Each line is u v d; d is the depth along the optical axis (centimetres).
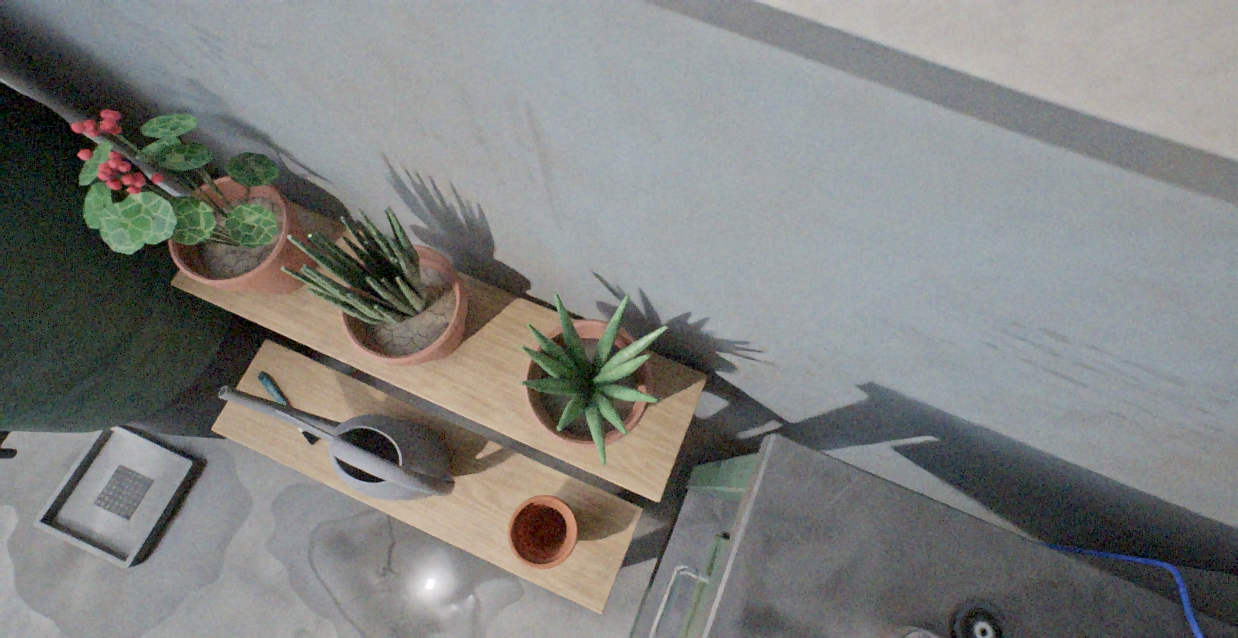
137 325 94.9
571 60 33.9
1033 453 63.4
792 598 54.4
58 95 96.6
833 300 49.0
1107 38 20.7
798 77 28.1
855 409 75.7
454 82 41.5
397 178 65.6
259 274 76.6
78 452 142.5
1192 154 23.5
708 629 53.7
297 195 92.8
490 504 107.8
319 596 134.0
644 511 140.1
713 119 33.6
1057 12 20.6
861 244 39.3
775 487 57.2
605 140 40.5
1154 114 22.6
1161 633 54.0
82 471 140.1
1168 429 45.8
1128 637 53.9
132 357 97.2
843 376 65.7
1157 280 30.9
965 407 59.0
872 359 57.4
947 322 44.3
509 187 55.0
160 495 139.1
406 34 38.3
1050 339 40.5
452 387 85.7
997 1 21.0
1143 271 30.7
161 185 141.1
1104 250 30.4
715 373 88.3
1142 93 22.0
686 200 43.6
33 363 83.4
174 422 126.5
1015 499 84.5
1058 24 20.9
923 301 42.9
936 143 28.3
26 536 137.2
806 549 55.6
